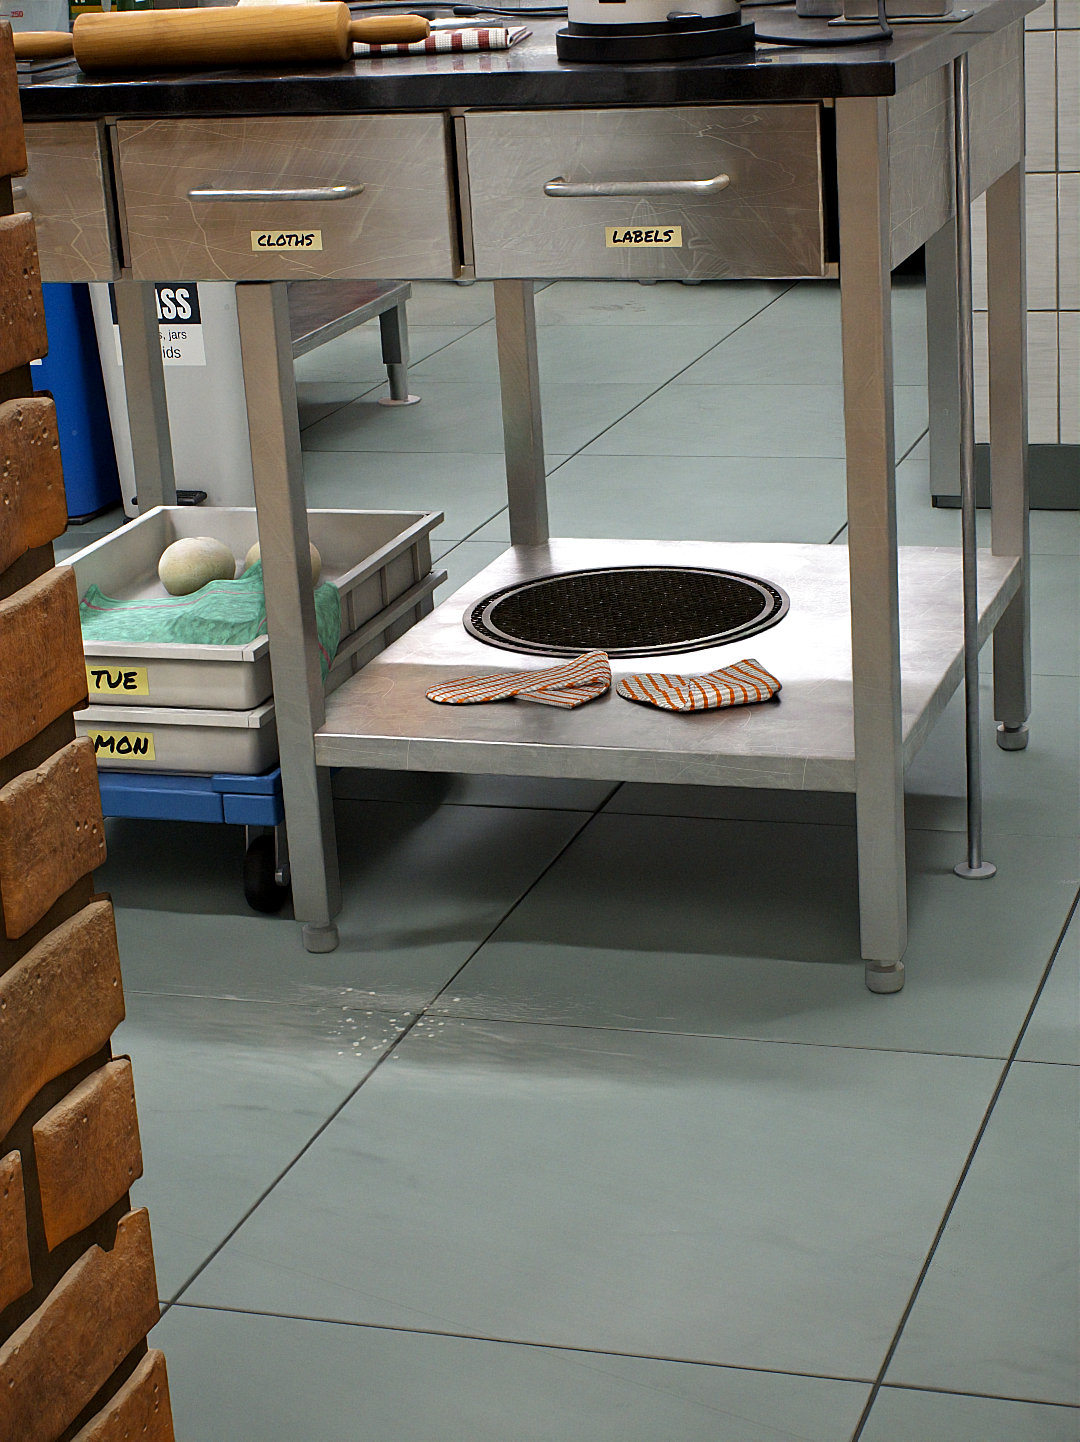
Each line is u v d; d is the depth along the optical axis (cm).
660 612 322.6
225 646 300.9
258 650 300.1
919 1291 227.5
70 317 466.7
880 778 274.0
